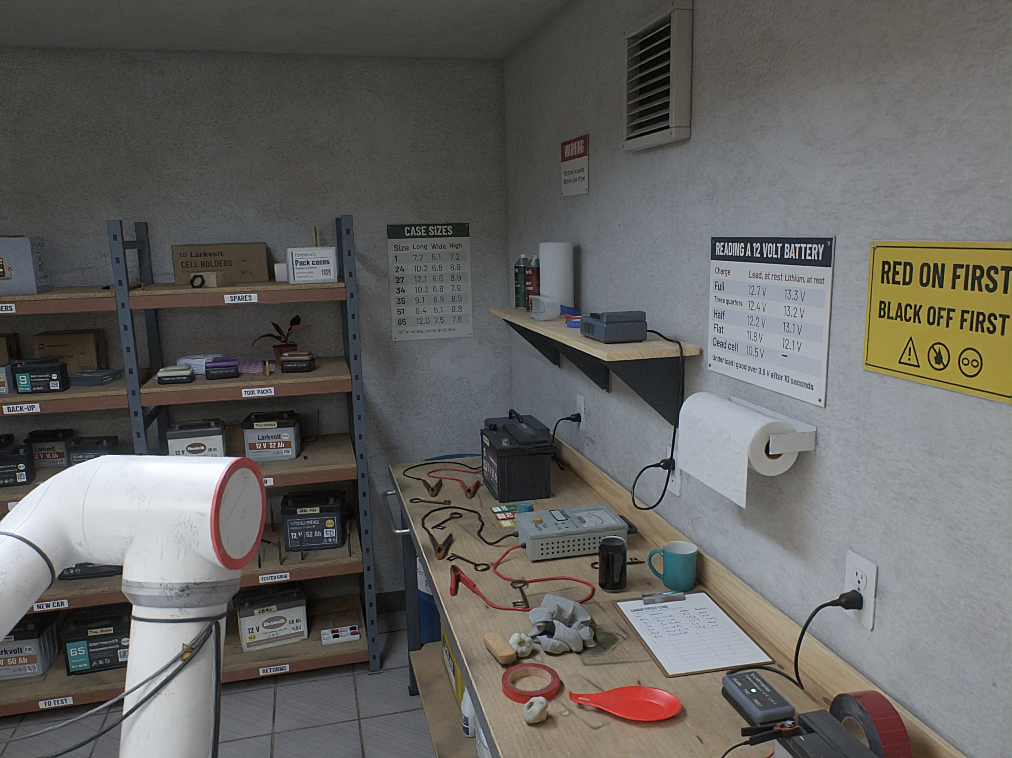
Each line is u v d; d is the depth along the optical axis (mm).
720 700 1401
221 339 3248
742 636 1607
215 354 3090
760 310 1565
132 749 755
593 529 2013
